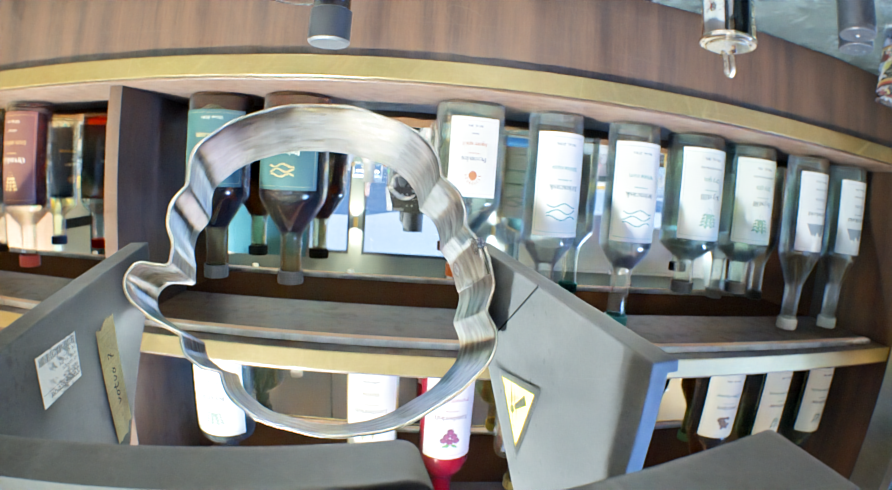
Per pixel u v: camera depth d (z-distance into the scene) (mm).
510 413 98
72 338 62
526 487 90
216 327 541
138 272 91
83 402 64
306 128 117
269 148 121
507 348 101
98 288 74
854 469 612
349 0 251
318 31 244
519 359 95
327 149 130
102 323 75
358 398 633
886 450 552
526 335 92
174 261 92
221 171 116
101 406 71
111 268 80
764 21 472
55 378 56
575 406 74
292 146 125
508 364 101
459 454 648
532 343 90
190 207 102
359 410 634
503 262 104
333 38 247
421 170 123
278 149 124
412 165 125
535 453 87
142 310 85
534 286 89
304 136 121
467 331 119
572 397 75
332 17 244
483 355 107
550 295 83
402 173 133
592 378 69
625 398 61
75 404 61
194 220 109
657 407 58
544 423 84
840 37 291
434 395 109
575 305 78
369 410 631
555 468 79
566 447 76
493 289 106
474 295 117
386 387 634
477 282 116
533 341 89
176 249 92
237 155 116
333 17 244
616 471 62
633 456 59
